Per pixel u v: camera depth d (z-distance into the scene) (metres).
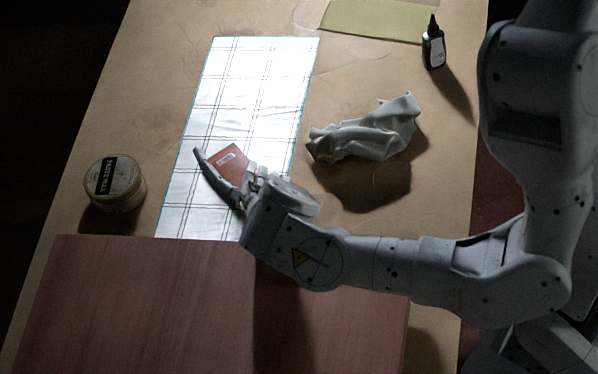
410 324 1.577
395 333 1.476
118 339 1.506
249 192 1.435
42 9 3.228
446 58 1.854
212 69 1.883
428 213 1.679
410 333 1.569
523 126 1.142
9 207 2.801
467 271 1.285
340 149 1.681
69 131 2.927
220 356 1.478
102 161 1.725
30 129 2.947
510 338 2.144
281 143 1.776
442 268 1.285
